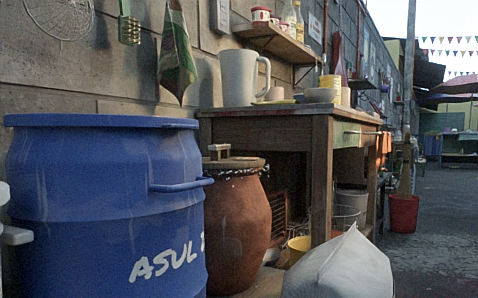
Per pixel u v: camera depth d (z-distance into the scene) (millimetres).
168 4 901
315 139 937
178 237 510
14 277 653
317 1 2153
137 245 460
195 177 548
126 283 458
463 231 2396
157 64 951
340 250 672
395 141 4646
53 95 695
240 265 777
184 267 525
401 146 4631
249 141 1046
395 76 6588
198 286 566
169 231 493
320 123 925
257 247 791
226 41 1252
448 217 2810
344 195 1683
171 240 498
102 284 446
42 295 447
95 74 779
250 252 778
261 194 826
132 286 463
